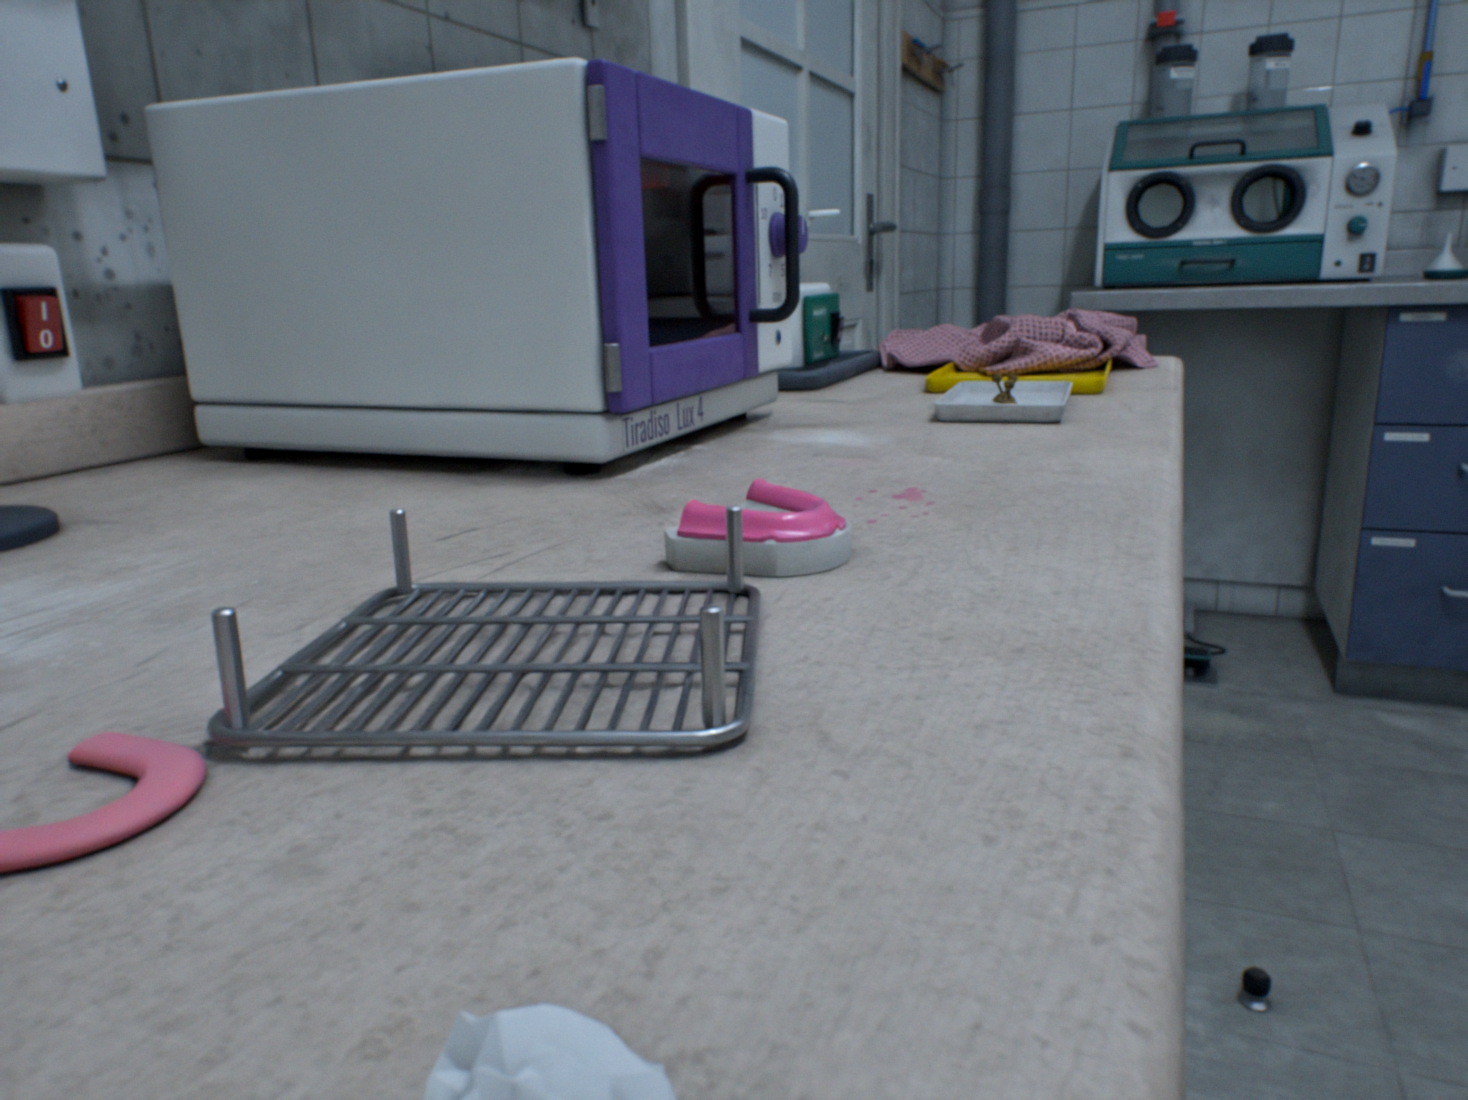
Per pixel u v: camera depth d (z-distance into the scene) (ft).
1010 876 0.643
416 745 0.819
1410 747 7.034
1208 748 7.093
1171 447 2.105
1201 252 7.637
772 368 2.543
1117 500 1.631
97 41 2.222
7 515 1.594
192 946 0.603
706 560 1.303
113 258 2.281
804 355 3.457
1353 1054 4.383
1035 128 9.390
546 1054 0.370
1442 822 6.114
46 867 0.691
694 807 0.737
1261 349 9.079
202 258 2.125
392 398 2.033
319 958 0.588
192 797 0.777
